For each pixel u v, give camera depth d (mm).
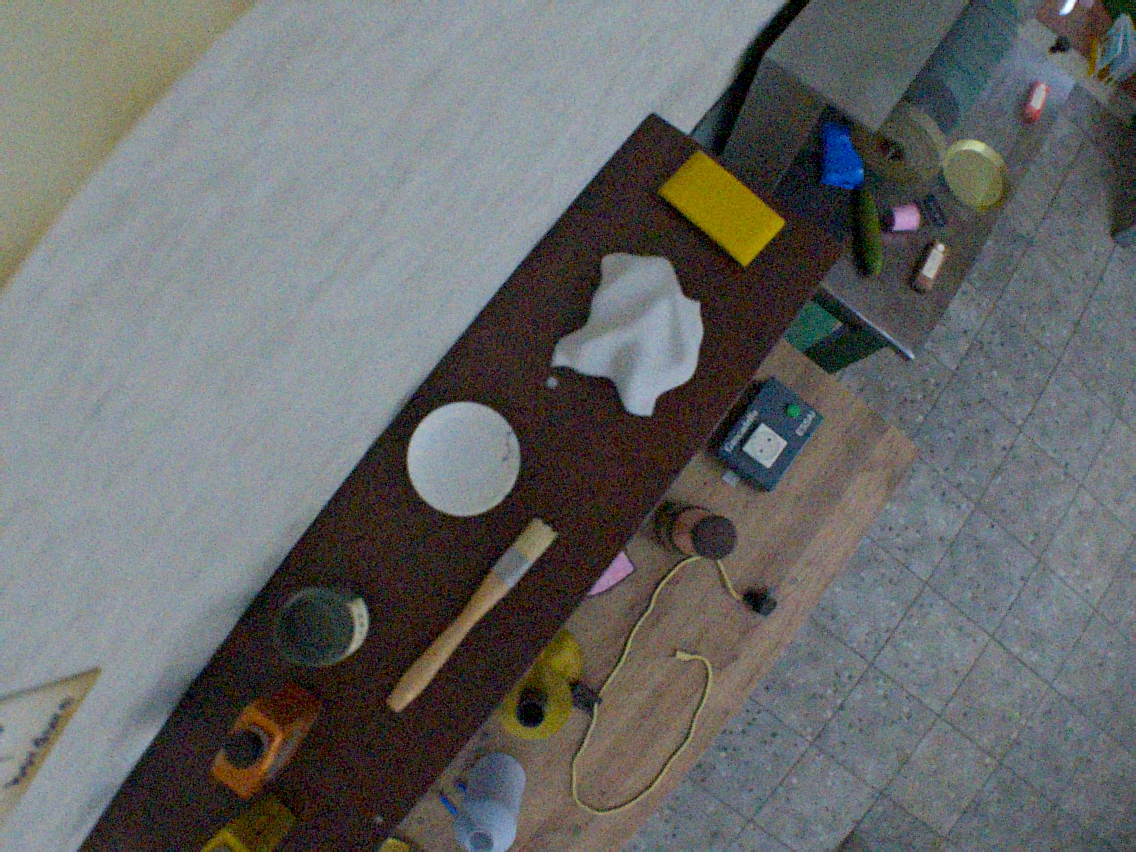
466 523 580
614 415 591
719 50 685
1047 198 2001
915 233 1090
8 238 157
